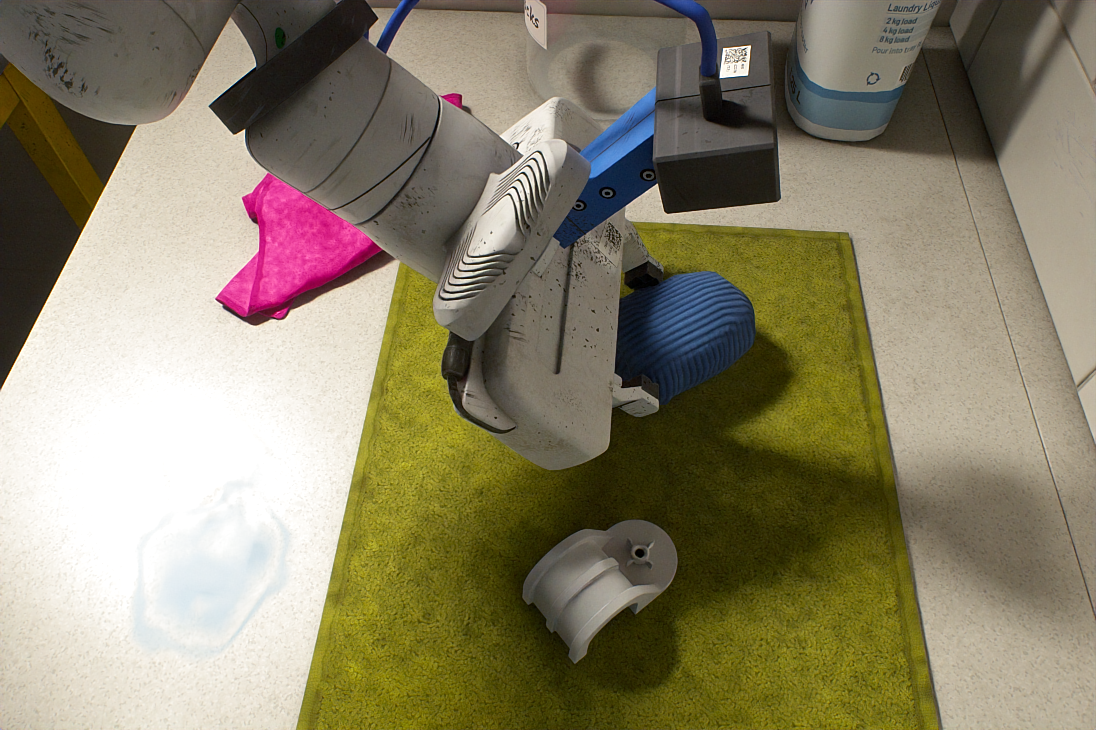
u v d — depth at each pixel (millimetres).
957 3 685
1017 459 471
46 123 731
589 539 409
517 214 331
